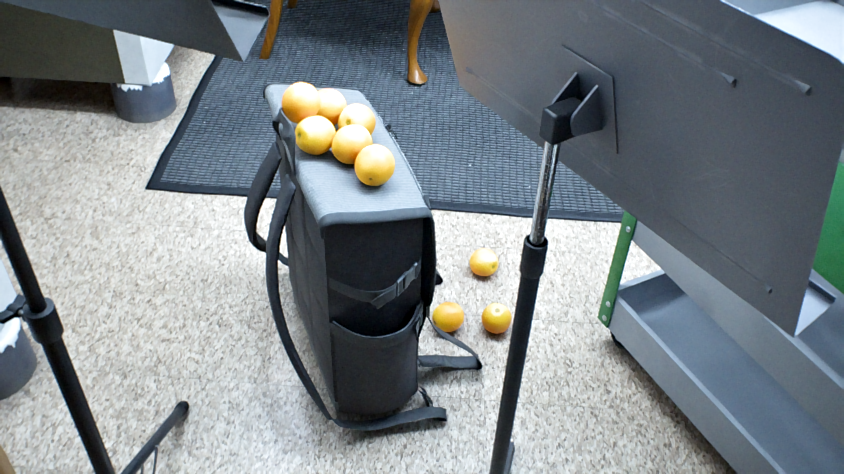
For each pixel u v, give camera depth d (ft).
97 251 6.228
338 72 8.333
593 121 2.552
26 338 5.272
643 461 4.979
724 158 2.153
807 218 2.011
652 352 5.090
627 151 2.562
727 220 2.319
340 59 8.536
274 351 5.541
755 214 2.187
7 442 4.923
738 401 5.043
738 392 5.096
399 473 4.861
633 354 5.290
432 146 7.396
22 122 7.507
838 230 3.551
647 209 2.680
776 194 2.058
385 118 7.717
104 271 6.067
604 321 5.474
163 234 6.401
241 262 6.191
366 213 4.092
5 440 4.933
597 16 2.254
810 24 4.265
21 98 7.813
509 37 2.770
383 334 4.741
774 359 4.132
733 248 2.380
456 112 7.838
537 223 2.771
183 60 8.455
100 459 3.581
